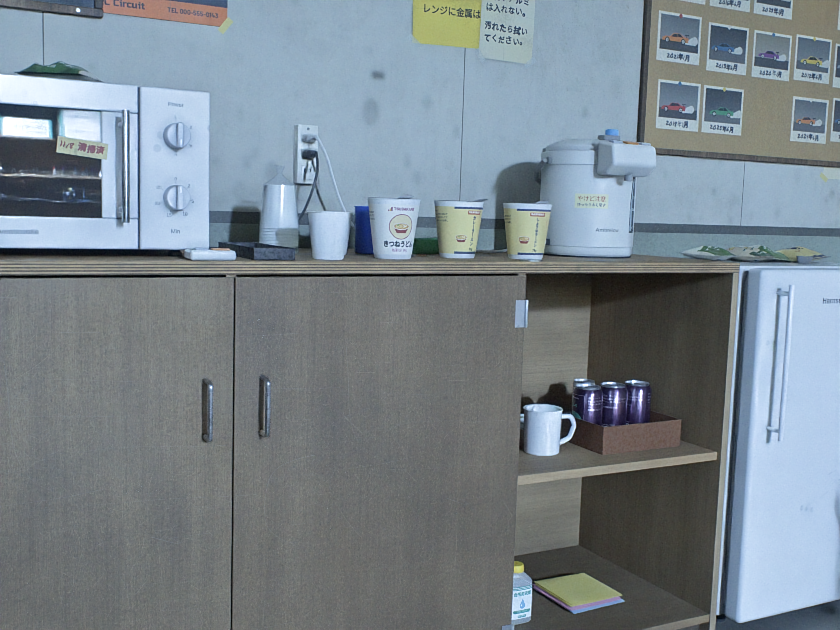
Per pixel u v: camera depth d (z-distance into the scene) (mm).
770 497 2136
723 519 2169
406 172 2166
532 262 1771
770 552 2156
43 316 1368
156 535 1481
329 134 2069
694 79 2519
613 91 2413
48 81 1419
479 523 1764
